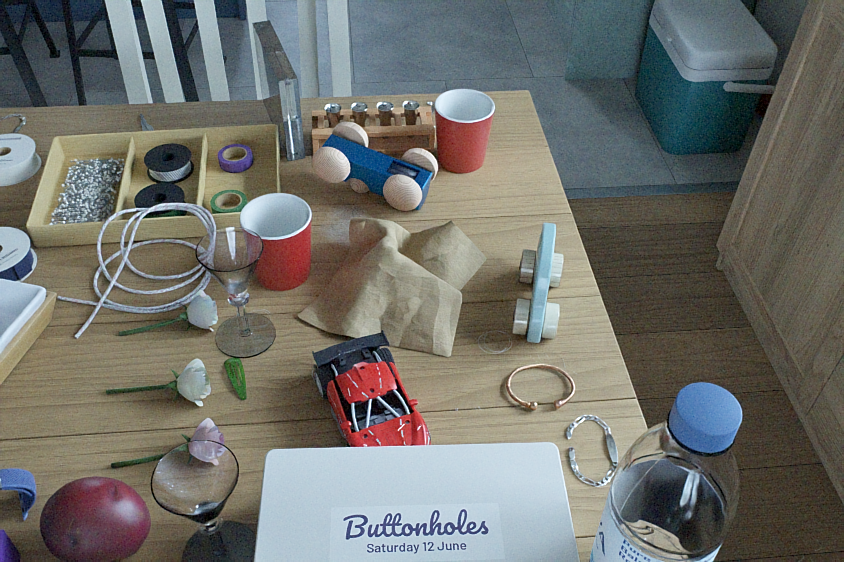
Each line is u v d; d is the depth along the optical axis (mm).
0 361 817
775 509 1602
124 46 1414
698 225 2205
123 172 1058
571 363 884
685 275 2066
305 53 1490
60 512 675
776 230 1763
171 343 892
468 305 942
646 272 2071
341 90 1518
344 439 809
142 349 886
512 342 904
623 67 2706
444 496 688
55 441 800
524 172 1123
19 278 952
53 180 1077
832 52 1529
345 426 772
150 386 837
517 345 901
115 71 2701
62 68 2707
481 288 962
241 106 1225
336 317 909
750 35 2262
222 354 883
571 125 2531
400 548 654
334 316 913
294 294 949
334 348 829
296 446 802
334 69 1491
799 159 1659
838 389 1553
